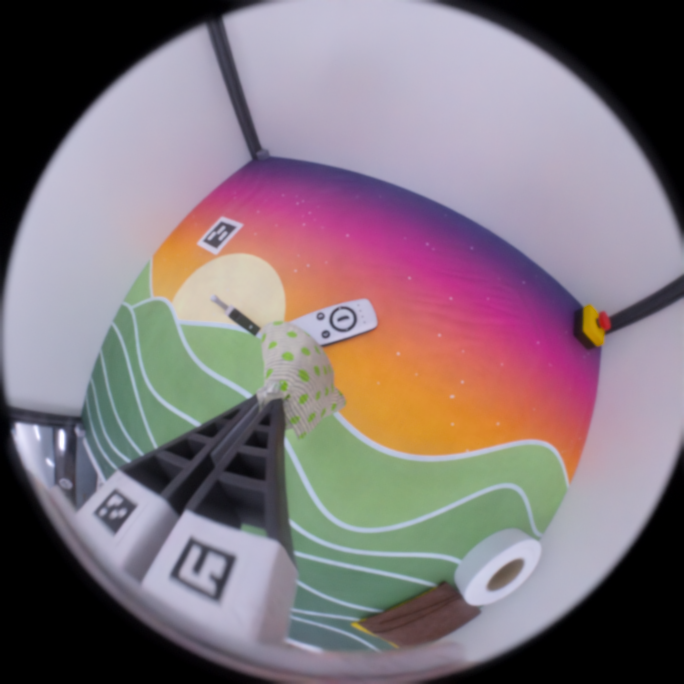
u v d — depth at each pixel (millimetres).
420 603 164
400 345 305
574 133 84
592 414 250
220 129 314
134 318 336
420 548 217
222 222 391
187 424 277
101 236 220
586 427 244
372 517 238
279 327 119
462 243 355
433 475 253
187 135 256
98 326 298
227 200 415
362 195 394
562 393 270
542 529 195
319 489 252
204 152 331
